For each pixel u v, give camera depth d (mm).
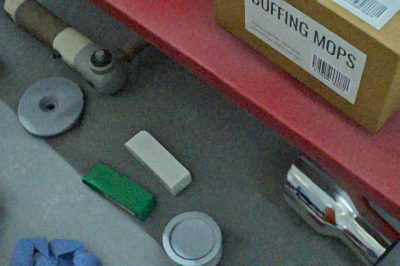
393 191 416
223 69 481
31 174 992
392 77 376
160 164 952
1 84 1096
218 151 991
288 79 472
